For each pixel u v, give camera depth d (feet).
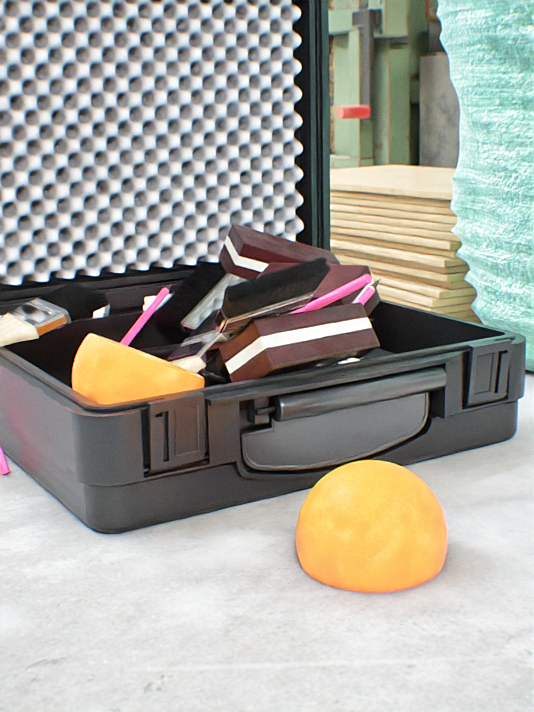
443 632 2.044
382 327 3.624
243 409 2.652
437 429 2.963
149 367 2.546
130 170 3.504
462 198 3.942
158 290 3.611
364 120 7.337
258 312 2.661
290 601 2.187
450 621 2.086
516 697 1.815
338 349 2.817
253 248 3.549
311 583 2.266
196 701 1.831
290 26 3.697
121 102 3.493
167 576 2.314
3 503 2.750
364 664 1.937
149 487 2.538
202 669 1.934
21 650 2.012
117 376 2.543
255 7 3.628
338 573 2.217
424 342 3.440
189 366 2.845
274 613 2.138
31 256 3.419
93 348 2.591
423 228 4.523
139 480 2.502
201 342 2.911
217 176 3.720
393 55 7.446
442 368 2.873
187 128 3.577
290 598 2.200
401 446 2.888
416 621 2.090
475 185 3.814
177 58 3.527
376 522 2.193
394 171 5.530
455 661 1.938
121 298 3.548
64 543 2.496
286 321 2.752
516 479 2.833
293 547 2.447
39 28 3.268
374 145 7.708
